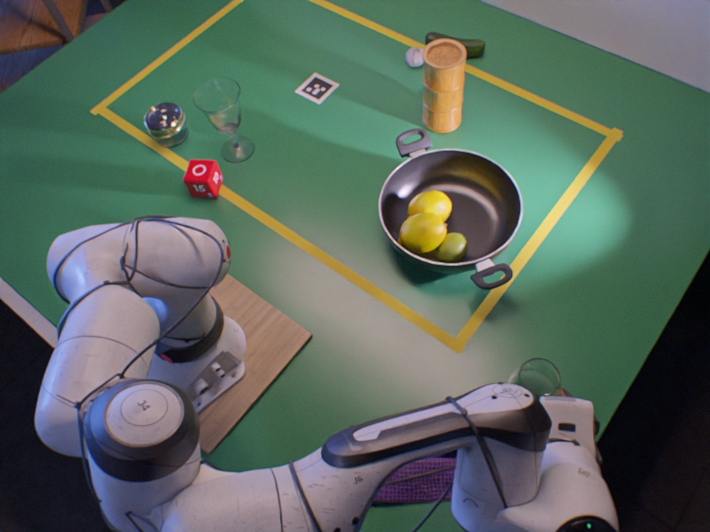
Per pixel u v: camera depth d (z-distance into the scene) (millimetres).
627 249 1210
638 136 1351
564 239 1233
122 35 1677
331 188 1347
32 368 1963
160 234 828
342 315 1188
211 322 1020
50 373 671
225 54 1601
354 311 1190
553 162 1334
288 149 1415
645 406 1743
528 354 1117
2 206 1400
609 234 1230
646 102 1400
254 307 1199
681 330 1849
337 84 1510
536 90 1446
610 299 1158
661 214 1244
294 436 1075
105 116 1521
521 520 652
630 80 1438
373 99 1474
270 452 1064
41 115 1543
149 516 614
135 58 1623
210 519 576
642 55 1439
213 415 1095
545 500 665
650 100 1402
